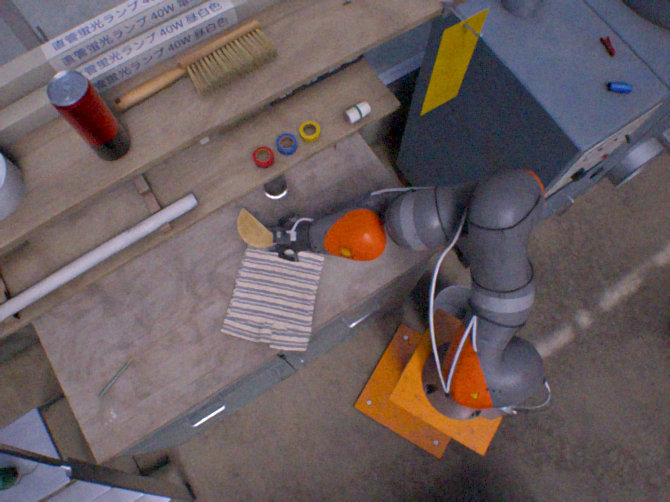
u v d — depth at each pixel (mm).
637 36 1356
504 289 1006
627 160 2099
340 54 812
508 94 1379
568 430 2188
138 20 756
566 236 2469
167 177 1180
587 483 2119
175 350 1442
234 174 1184
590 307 2360
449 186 1085
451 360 1133
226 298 1490
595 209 2515
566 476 2128
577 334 2320
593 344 2306
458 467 2139
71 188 734
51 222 730
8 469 1367
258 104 788
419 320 2334
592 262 2429
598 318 2344
